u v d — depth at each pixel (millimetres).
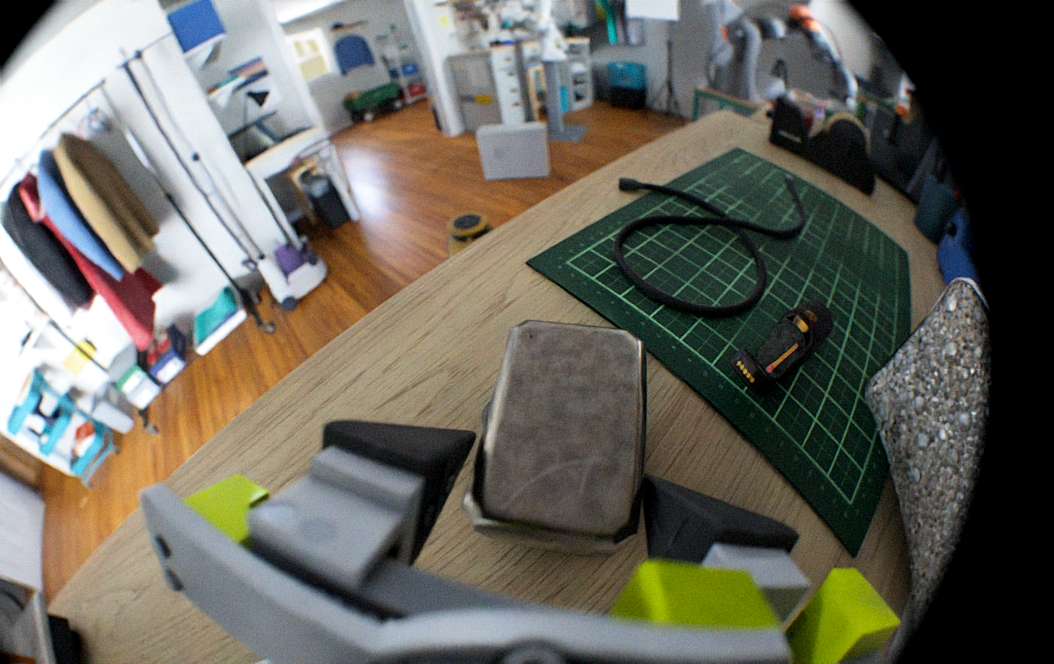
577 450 104
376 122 4389
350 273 1864
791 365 127
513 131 1851
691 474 139
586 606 118
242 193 1627
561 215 284
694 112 1189
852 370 128
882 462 89
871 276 156
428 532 86
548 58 1987
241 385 1545
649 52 2318
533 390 120
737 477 129
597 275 226
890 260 154
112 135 910
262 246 1906
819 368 139
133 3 493
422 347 227
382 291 1690
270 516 50
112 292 998
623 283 217
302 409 219
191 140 1244
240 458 206
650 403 167
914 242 152
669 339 183
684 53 2028
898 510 70
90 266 881
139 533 183
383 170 2804
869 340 131
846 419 115
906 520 57
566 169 2106
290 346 1618
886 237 171
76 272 826
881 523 74
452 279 261
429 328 235
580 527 89
